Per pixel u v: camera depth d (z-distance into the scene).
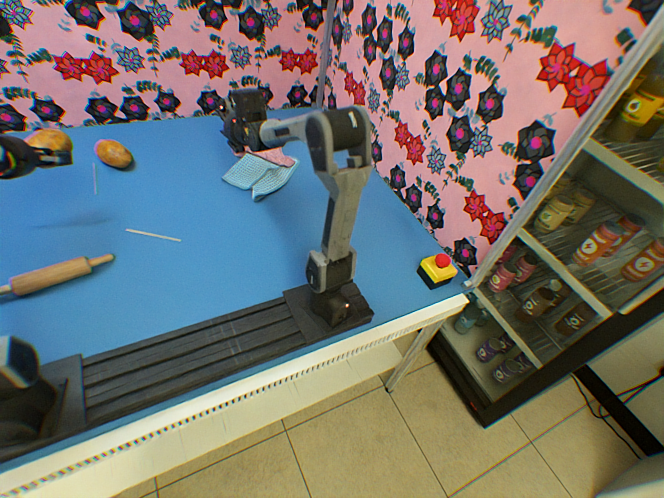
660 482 1.167
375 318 0.873
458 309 0.968
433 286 0.946
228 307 0.828
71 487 0.997
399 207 1.167
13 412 0.522
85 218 0.932
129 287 0.822
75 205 0.955
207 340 0.726
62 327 0.737
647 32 0.532
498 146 0.821
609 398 1.528
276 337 0.754
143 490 1.203
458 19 0.830
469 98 0.858
